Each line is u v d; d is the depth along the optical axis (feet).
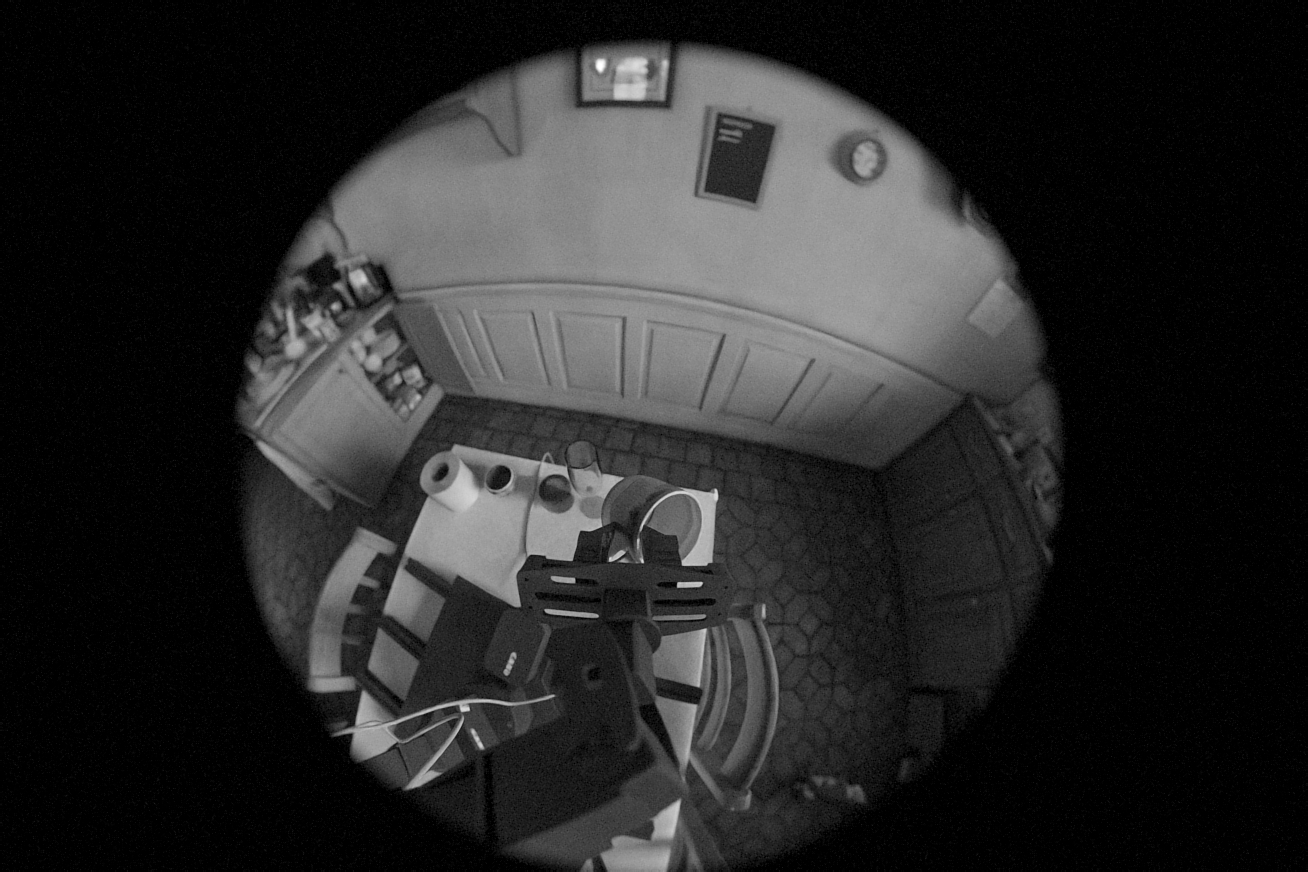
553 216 2.519
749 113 1.338
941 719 2.020
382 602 3.193
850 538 4.582
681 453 5.297
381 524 3.894
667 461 5.174
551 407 5.662
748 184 1.961
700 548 1.841
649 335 3.912
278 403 1.809
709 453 5.350
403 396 4.647
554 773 0.176
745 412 4.922
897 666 3.197
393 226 2.343
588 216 2.518
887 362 3.198
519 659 1.131
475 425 5.278
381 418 3.841
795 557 4.343
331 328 2.388
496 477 1.906
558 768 0.182
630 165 1.979
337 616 1.071
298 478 2.886
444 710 0.738
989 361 2.482
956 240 1.551
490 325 3.976
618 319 3.745
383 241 2.510
